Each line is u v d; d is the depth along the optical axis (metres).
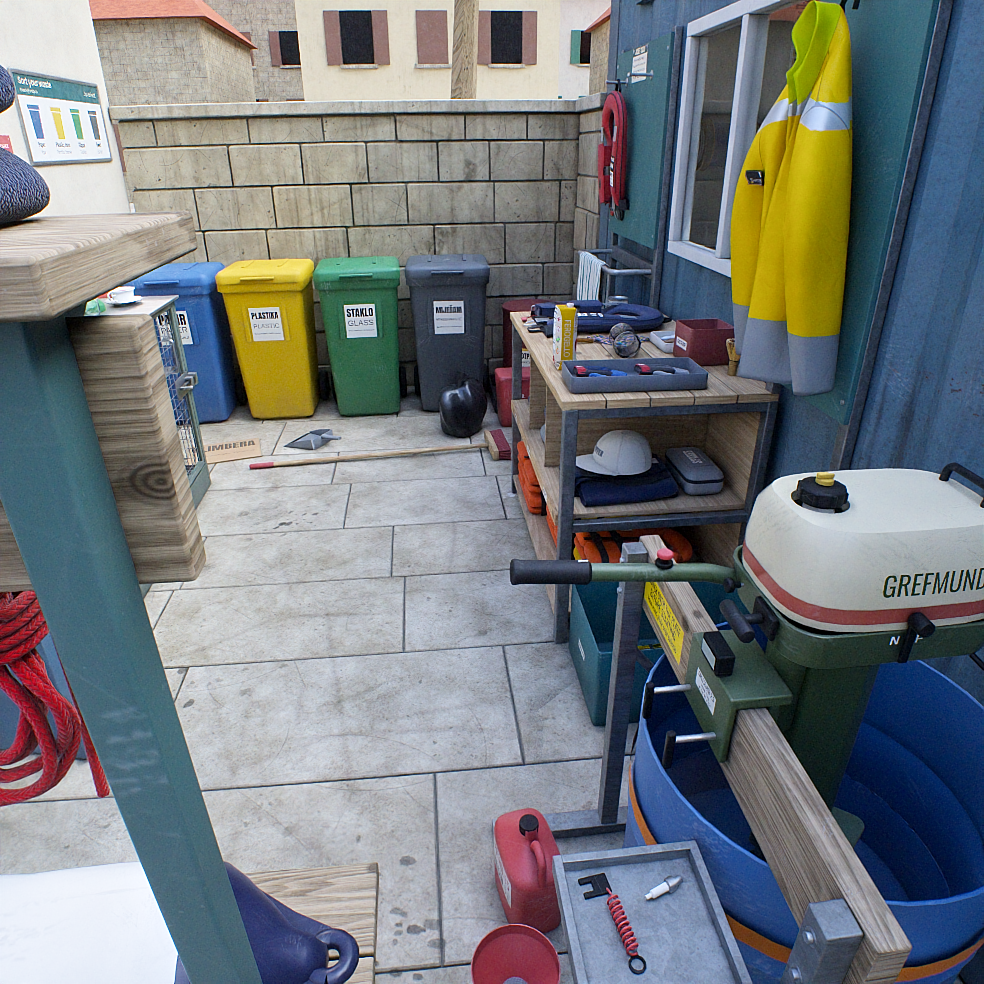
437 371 4.119
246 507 3.170
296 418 4.200
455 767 1.831
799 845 0.779
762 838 0.873
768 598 0.900
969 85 1.228
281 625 2.384
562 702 2.045
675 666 1.176
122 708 0.304
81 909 0.636
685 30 2.476
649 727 1.279
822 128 1.359
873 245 1.440
